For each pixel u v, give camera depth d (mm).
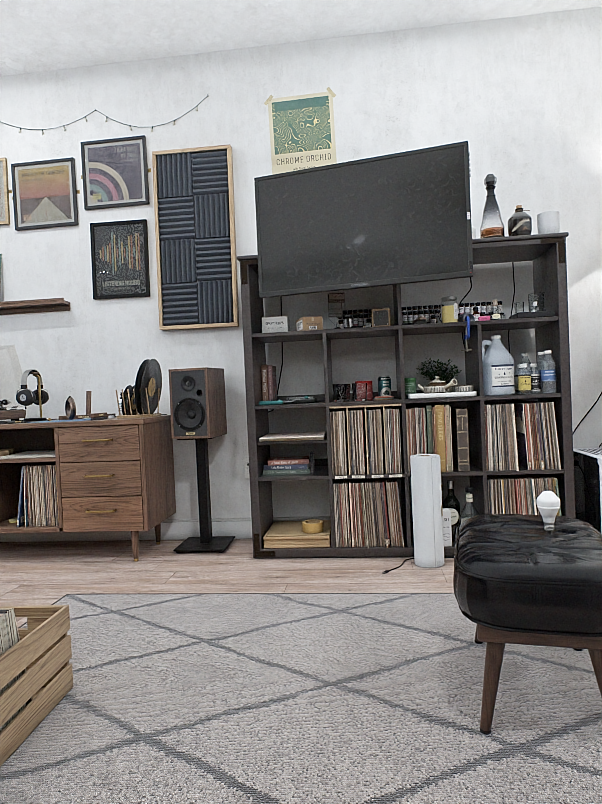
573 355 3051
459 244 2440
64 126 3349
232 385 3271
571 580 1251
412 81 3113
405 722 1405
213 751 1325
